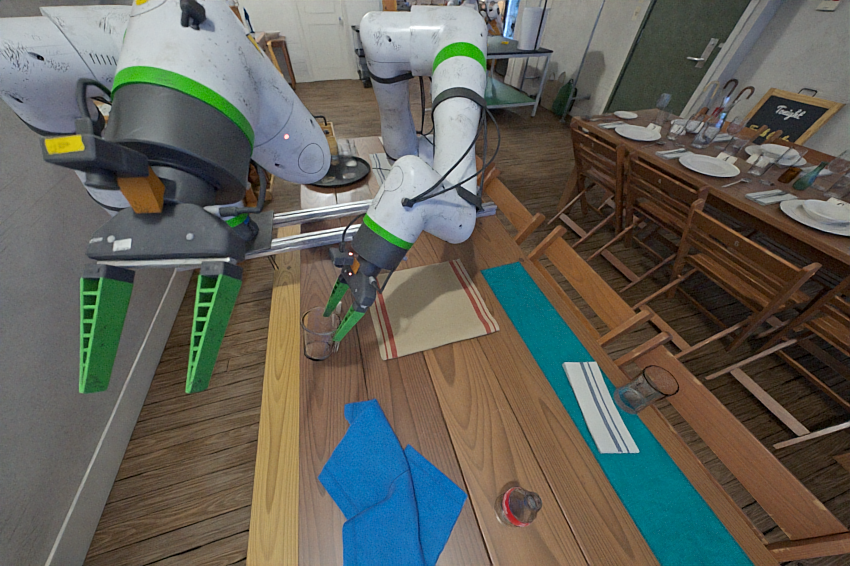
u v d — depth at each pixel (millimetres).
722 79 2595
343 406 653
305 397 666
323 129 1566
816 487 1179
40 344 1032
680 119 2004
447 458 583
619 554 486
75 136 174
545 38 4697
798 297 1310
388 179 460
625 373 804
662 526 511
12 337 957
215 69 243
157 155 224
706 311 1652
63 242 1189
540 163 3294
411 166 438
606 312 885
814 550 502
